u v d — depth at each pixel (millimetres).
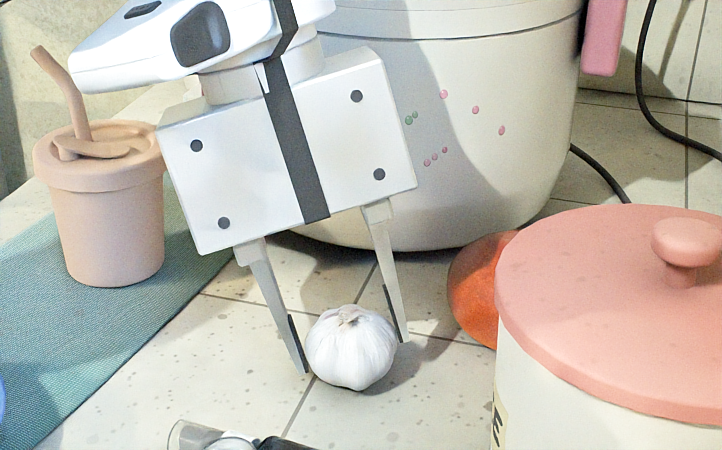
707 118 864
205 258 641
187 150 455
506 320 363
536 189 640
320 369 511
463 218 616
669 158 790
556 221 417
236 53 420
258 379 535
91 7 1042
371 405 516
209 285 617
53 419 500
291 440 492
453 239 626
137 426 500
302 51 453
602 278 375
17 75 1114
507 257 393
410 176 470
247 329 575
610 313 355
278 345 562
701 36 865
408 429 500
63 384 525
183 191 460
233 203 465
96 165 561
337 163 464
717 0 847
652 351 335
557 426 354
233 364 546
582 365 332
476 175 600
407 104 568
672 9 861
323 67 468
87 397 518
